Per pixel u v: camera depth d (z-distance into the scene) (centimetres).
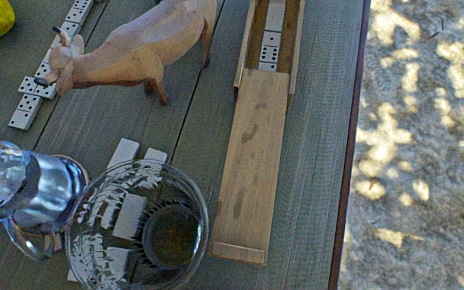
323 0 43.0
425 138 113.8
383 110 118.8
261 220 27.9
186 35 31.2
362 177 109.6
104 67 26.8
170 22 29.3
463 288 95.9
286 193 33.5
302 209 32.9
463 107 117.5
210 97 38.1
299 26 35.0
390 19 134.0
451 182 107.5
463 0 136.4
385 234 102.7
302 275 30.6
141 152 35.9
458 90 120.4
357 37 40.5
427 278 97.0
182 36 30.8
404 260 99.2
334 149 35.1
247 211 28.2
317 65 39.2
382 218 104.6
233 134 31.0
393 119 117.3
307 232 32.0
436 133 114.3
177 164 35.2
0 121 38.1
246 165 29.8
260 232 27.5
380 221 104.3
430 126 115.4
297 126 36.3
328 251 31.3
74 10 42.8
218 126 36.7
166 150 35.8
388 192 107.4
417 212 104.5
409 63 125.7
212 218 32.9
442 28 131.4
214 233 27.7
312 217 32.5
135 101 38.3
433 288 95.9
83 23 43.2
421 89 121.6
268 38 38.1
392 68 125.2
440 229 102.2
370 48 128.9
